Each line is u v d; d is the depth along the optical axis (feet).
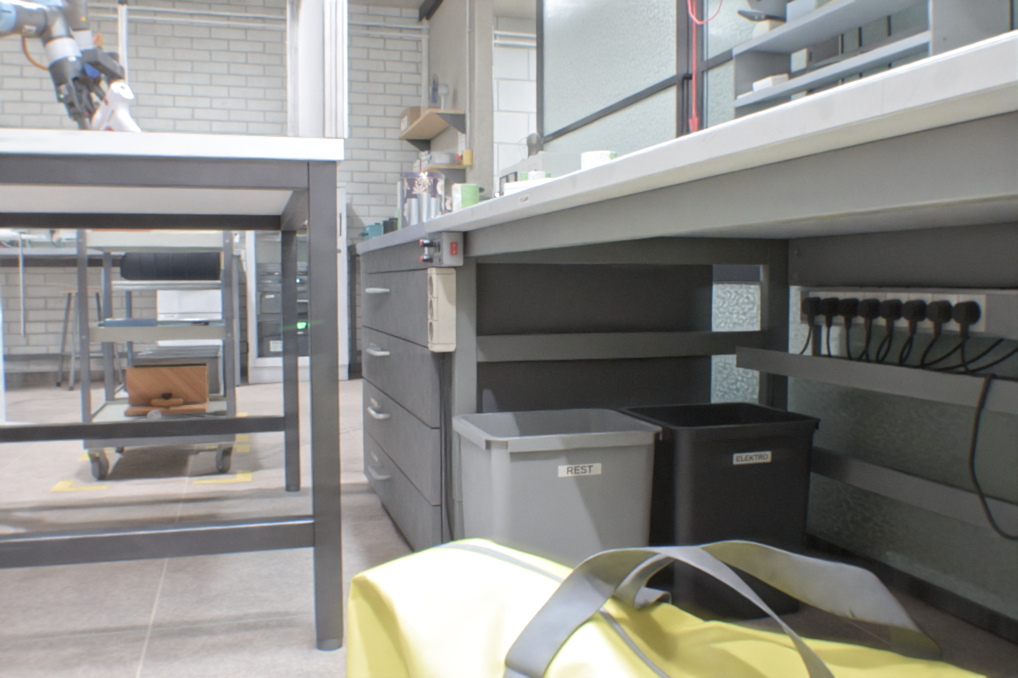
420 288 5.826
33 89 17.268
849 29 5.438
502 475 4.605
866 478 5.154
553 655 2.281
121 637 4.851
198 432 8.064
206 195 6.294
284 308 8.213
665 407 5.740
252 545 4.560
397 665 2.780
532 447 4.583
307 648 4.742
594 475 4.741
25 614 5.161
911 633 2.295
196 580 5.822
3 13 5.238
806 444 5.115
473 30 15.733
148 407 9.582
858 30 5.464
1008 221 4.202
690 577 4.978
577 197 3.129
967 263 4.520
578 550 4.755
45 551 4.277
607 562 2.459
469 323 5.425
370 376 8.141
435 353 5.567
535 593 2.541
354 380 17.917
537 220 3.934
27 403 14.403
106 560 4.361
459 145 16.793
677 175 2.478
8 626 4.970
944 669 2.145
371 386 8.092
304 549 6.532
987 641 4.739
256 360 17.273
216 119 18.310
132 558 4.395
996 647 4.656
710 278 6.089
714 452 4.941
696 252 5.852
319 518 4.649
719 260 5.906
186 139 4.316
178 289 10.729
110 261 10.169
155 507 7.726
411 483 6.286
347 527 7.132
